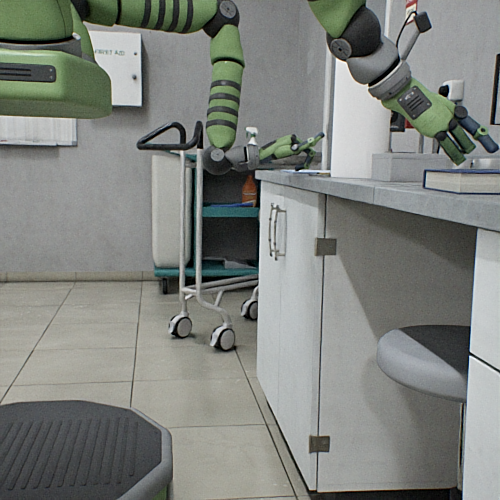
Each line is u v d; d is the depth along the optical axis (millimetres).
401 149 2666
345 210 1501
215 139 1604
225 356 2921
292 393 1768
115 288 4369
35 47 1044
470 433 789
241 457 1954
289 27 4538
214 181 4621
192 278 4691
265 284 2188
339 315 1535
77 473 1306
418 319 1561
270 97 4588
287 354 1832
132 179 4547
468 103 2118
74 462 1351
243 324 3481
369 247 1520
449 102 967
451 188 879
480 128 966
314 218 1524
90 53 1453
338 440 1578
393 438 1595
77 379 2601
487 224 705
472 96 2093
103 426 1525
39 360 2834
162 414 2263
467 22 2136
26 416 1581
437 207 825
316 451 1573
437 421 1603
